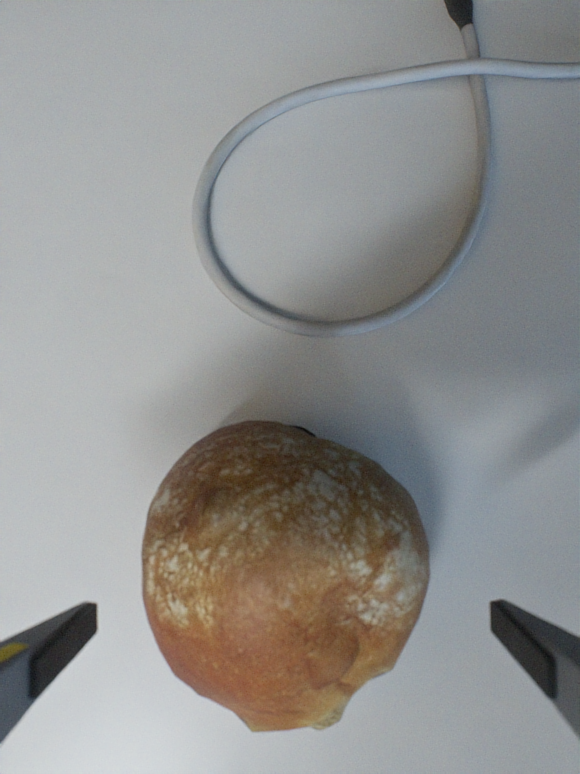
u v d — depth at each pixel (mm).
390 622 155
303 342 223
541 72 248
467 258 234
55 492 206
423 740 189
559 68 249
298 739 188
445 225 237
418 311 227
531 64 246
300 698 147
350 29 262
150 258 231
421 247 235
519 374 222
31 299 225
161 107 249
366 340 224
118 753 186
